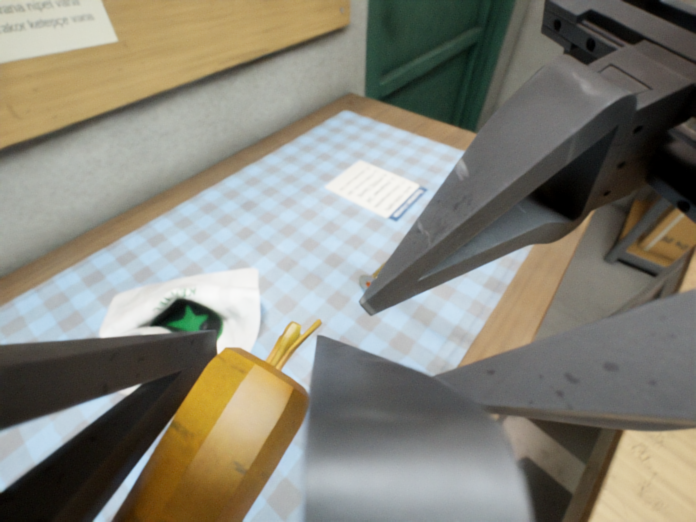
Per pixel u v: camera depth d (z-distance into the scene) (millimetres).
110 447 67
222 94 566
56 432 313
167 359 81
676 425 68
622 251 1473
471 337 375
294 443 306
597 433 1068
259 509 274
